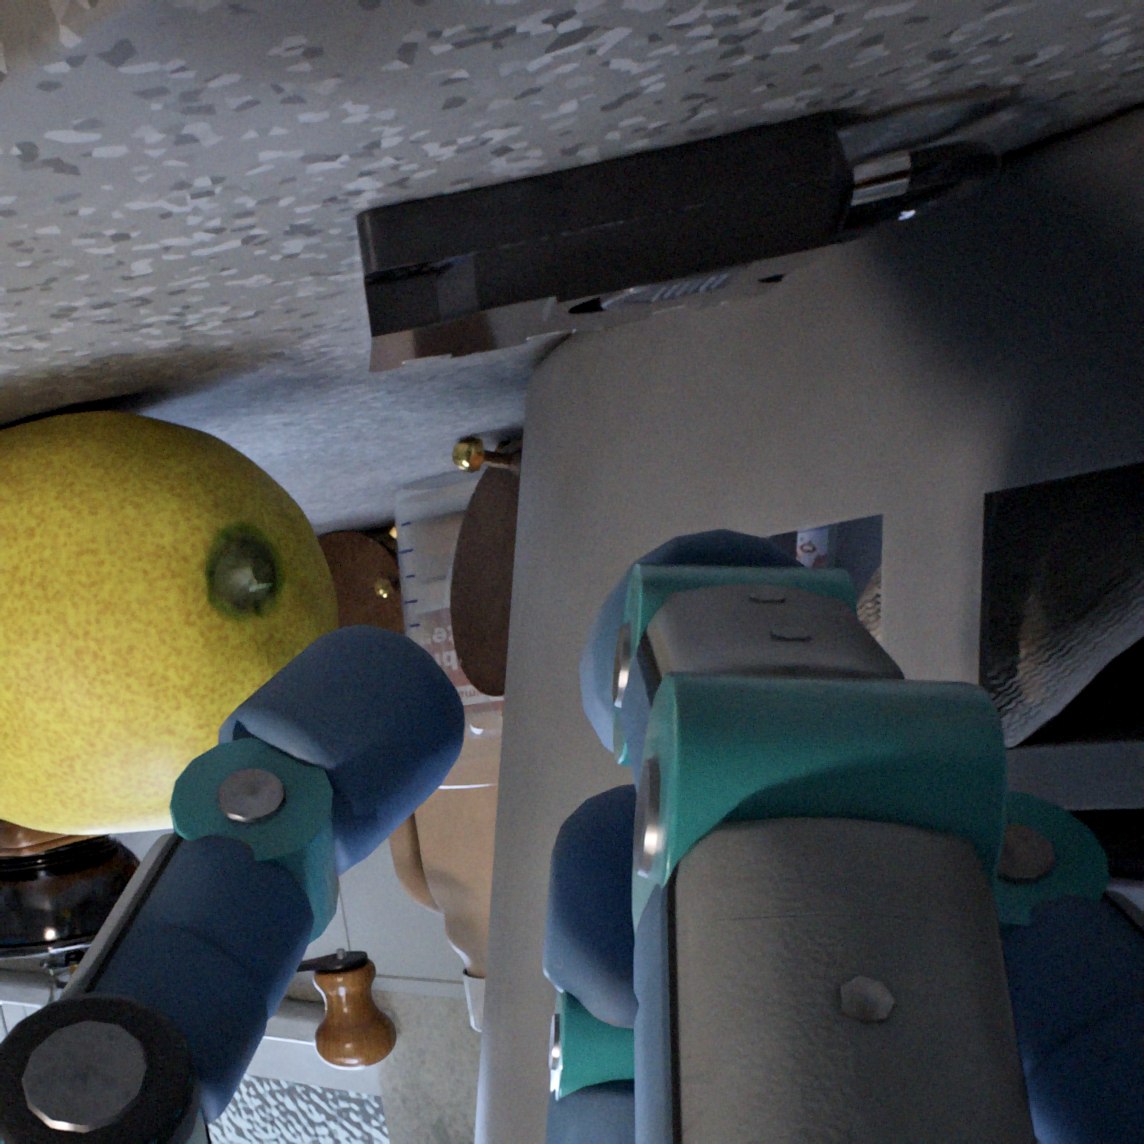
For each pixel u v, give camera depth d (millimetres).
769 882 64
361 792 121
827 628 82
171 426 238
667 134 150
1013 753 196
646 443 233
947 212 195
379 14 107
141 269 164
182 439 233
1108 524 200
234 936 110
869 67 143
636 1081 68
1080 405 186
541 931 268
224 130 125
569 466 251
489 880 789
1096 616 196
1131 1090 102
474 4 109
